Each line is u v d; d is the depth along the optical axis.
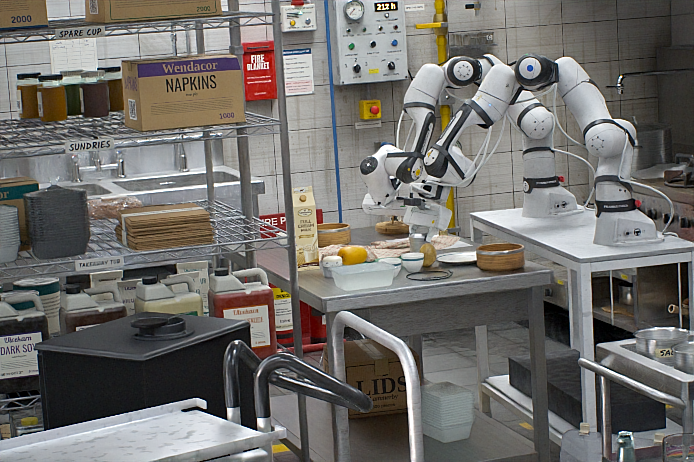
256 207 7.503
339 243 6.059
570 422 5.793
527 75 5.507
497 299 5.489
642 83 8.761
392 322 5.386
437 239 6.024
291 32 8.147
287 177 5.197
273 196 8.222
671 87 8.592
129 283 5.772
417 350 6.529
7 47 7.741
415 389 3.143
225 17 5.076
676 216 6.932
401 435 5.786
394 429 5.864
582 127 5.526
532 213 6.201
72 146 4.975
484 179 8.554
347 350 6.187
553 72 5.530
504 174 8.585
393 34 8.171
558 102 8.627
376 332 3.293
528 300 5.451
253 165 8.172
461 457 5.493
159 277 8.097
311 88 8.210
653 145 8.247
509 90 5.590
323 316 8.137
